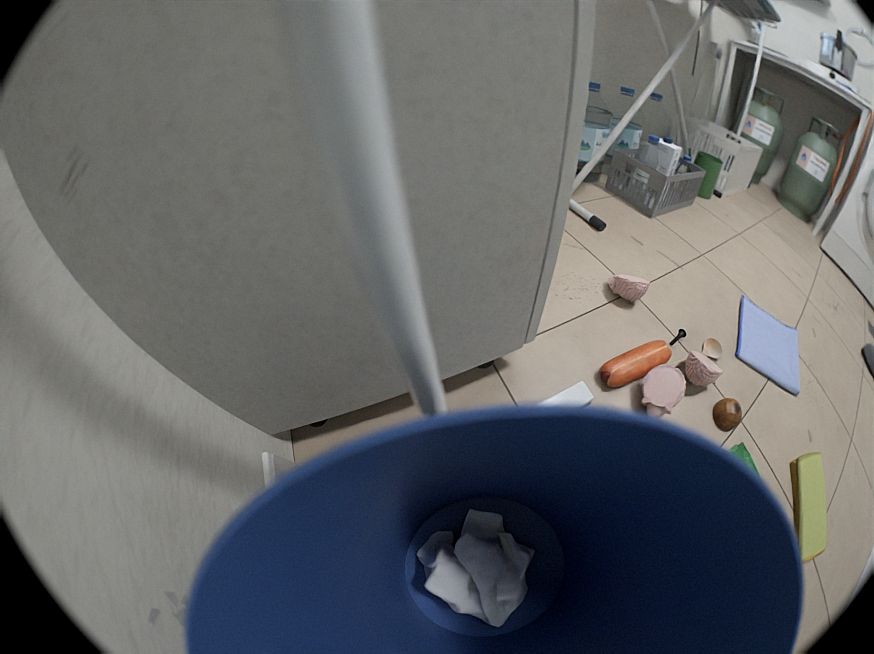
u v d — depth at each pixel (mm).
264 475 240
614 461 100
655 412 314
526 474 156
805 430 230
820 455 171
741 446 259
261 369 211
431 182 161
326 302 192
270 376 222
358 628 105
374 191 59
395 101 119
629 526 123
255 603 53
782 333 374
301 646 58
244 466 217
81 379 71
